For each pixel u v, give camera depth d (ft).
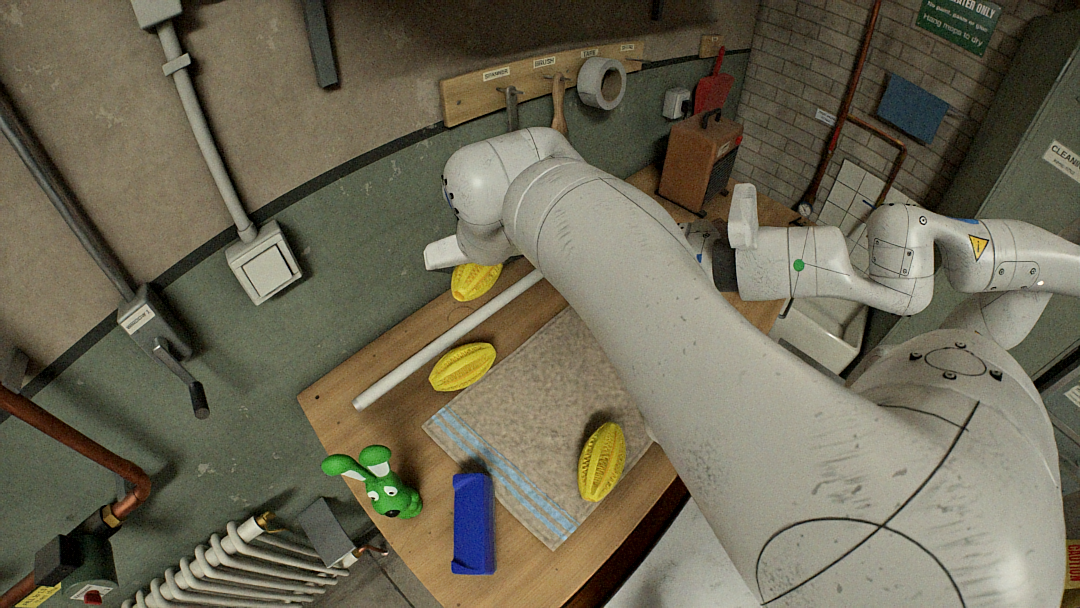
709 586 1.661
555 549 1.595
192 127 0.975
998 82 2.148
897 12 2.734
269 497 2.291
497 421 2.072
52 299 0.724
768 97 4.966
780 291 1.062
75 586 0.631
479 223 0.929
